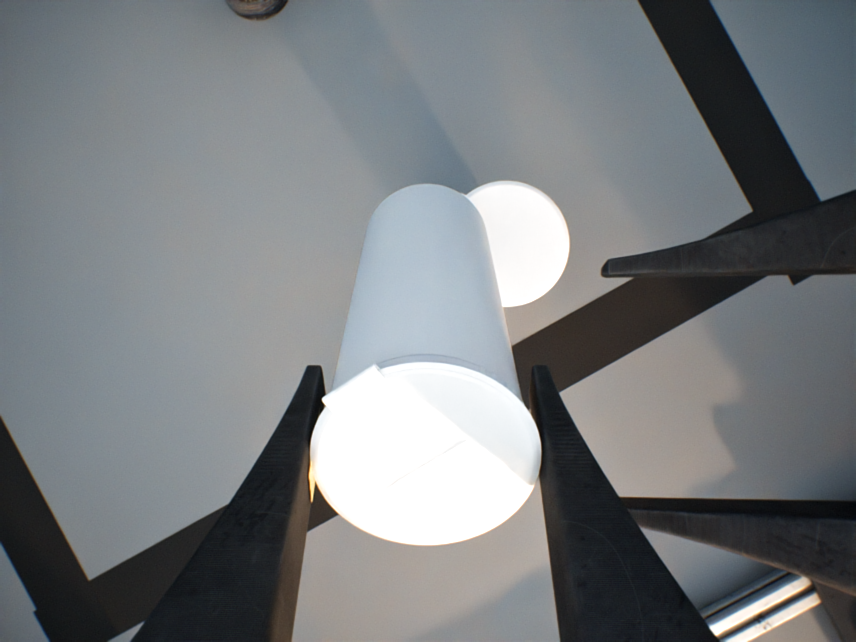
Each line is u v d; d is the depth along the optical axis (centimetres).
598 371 43.1
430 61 43.3
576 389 43.1
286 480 14.9
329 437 15.7
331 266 43.4
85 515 43.7
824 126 42.8
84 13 43.7
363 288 20.6
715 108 42.9
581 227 43.1
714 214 42.9
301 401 16.9
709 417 42.9
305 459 15.7
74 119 43.7
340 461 16.1
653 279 43.0
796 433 42.8
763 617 40.9
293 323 43.4
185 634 12.2
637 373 43.0
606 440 43.0
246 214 43.5
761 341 42.8
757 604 40.8
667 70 43.0
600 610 12.4
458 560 43.2
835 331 42.8
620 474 43.0
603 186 43.0
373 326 17.6
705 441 42.9
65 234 43.7
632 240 43.0
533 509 43.1
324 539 43.4
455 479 16.3
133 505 43.6
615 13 43.0
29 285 43.8
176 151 43.6
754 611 40.8
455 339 16.4
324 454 16.0
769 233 16.4
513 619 43.2
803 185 42.8
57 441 43.7
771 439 42.8
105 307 43.7
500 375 16.2
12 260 43.8
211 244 43.5
